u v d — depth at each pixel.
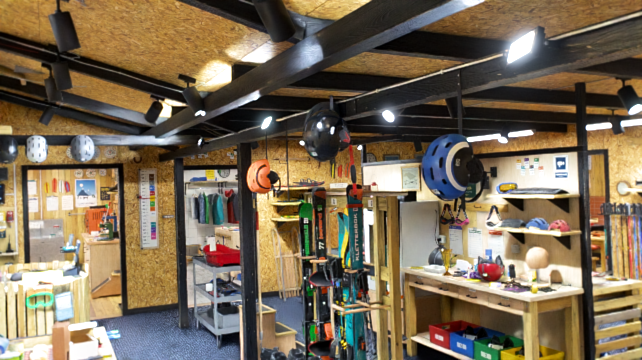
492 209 5.384
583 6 2.562
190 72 4.103
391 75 4.137
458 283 5.042
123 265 8.068
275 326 5.460
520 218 5.150
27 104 6.838
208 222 12.742
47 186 11.849
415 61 3.671
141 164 8.209
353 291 4.005
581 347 4.594
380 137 6.144
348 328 4.292
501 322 5.405
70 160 7.802
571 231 4.555
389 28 1.933
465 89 2.216
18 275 5.078
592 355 4.530
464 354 5.127
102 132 7.987
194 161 8.544
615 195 7.206
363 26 2.086
